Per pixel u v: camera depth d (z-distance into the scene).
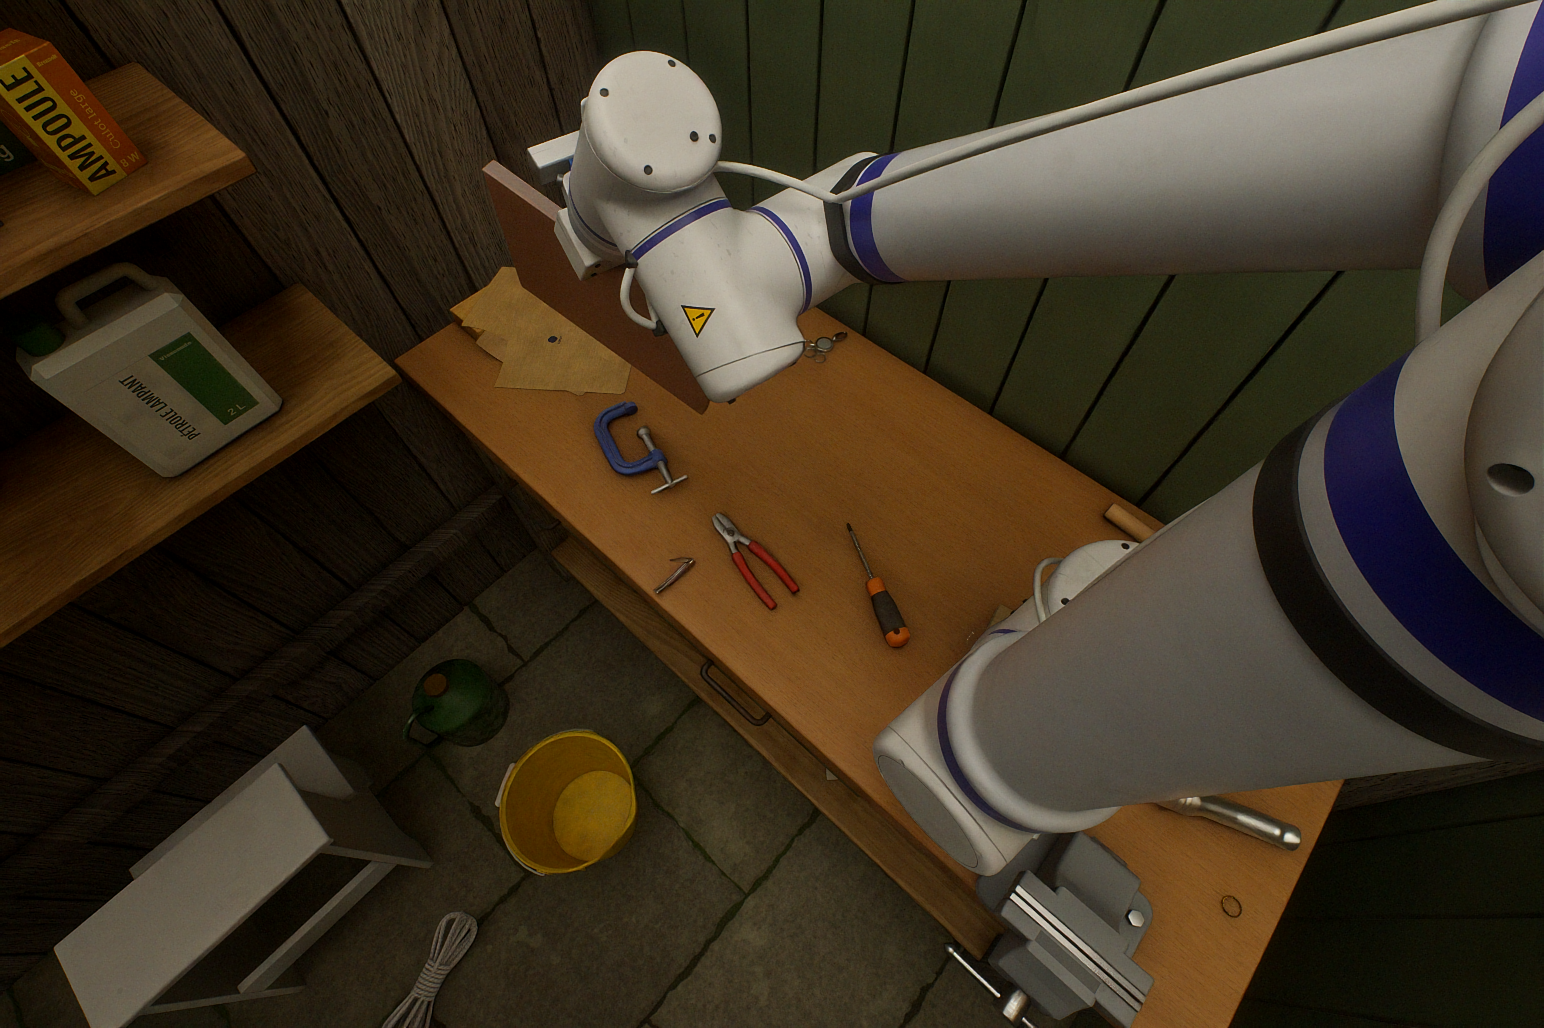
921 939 1.521
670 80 0.488
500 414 1.161
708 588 0.995
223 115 0.895
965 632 0.958
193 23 0.821
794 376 1.198
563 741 1.521
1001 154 0.422
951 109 0.855
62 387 0.736
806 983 1.481
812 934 1.528
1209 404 0.876
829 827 1.639
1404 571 0.194
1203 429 0.997
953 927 1.378
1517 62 0.223
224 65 0.866
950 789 0.574
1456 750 0.215
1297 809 0.838
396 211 1.139
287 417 0.945
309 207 1.037
